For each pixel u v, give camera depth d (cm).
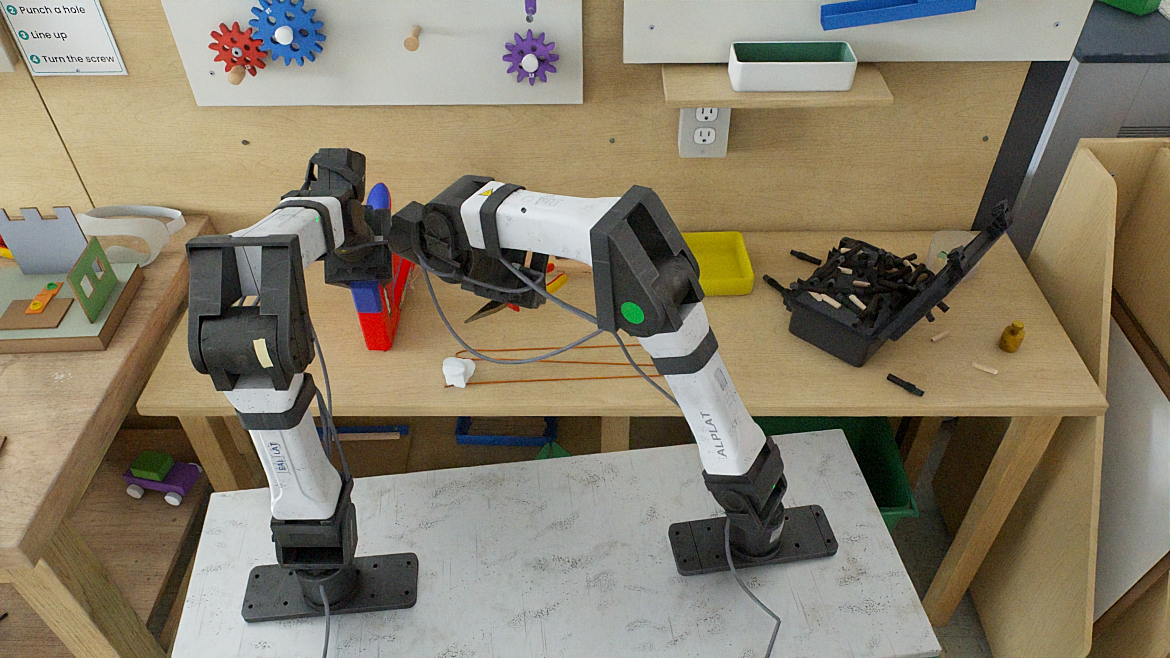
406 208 102.3
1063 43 123.5
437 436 171.4
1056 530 140.4
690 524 106.1
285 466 84.9
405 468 164.2
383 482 112.7
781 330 131.2
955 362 125.6
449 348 129.2
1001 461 139.1
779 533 100.7
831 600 99.3
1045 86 131.3
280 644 96.2
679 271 86.5
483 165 142.1
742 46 123.5
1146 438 132.2
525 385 123.2
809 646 95.2
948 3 115.4
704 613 98.3
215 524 108.2
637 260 82.4
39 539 103.7
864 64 127.3
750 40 123.8
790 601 99.3
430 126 137.3
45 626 147.9
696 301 88.9
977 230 149.9
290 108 135.4
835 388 122.0
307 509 89.4
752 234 149.5
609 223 81.9
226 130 138.2
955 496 180.1
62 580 113.7
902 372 124.2
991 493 142.6
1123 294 142.4
